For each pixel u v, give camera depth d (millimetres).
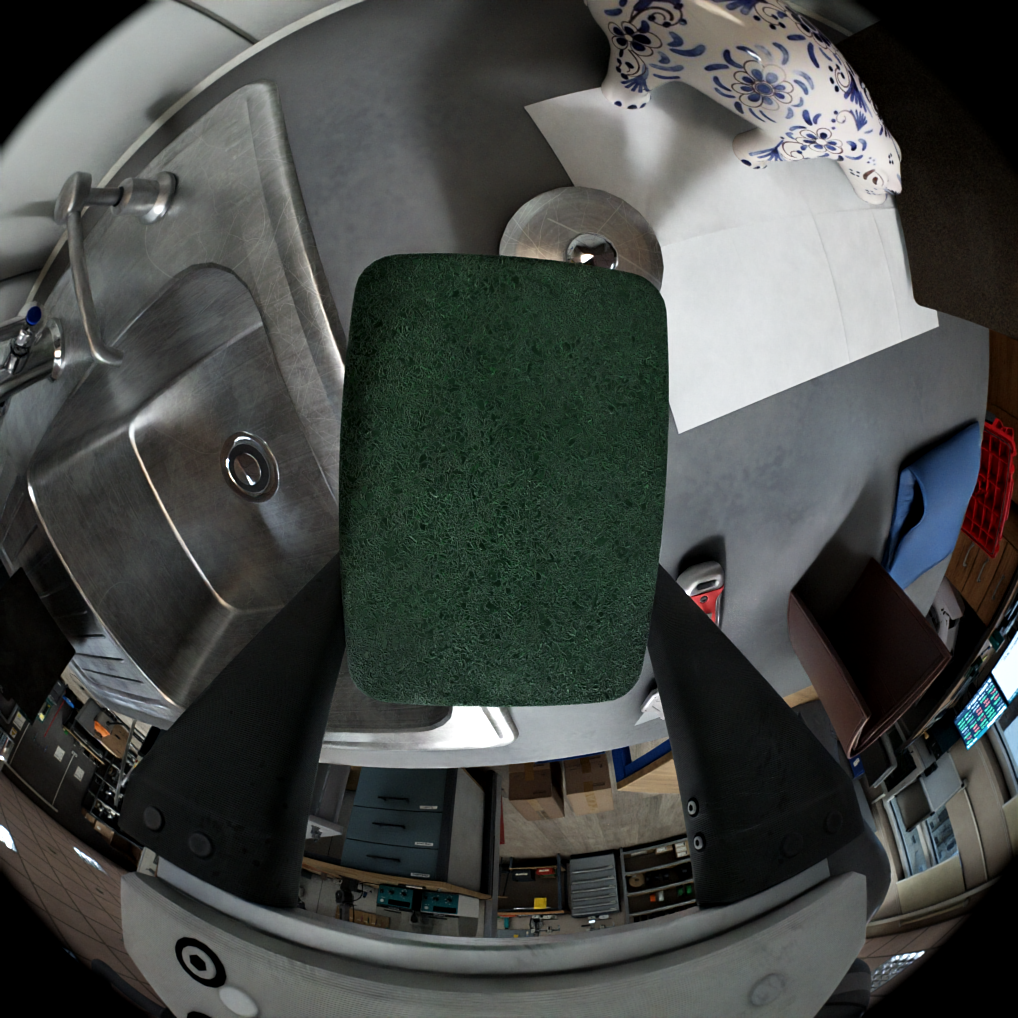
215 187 109
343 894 1172
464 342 70
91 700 2967
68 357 140
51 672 275
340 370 161
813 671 202
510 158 118
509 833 3030
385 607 75
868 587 209
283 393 356
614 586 78
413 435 72
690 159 110
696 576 198
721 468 184
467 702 79
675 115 98
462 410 72
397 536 74
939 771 917
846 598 230
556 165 119
